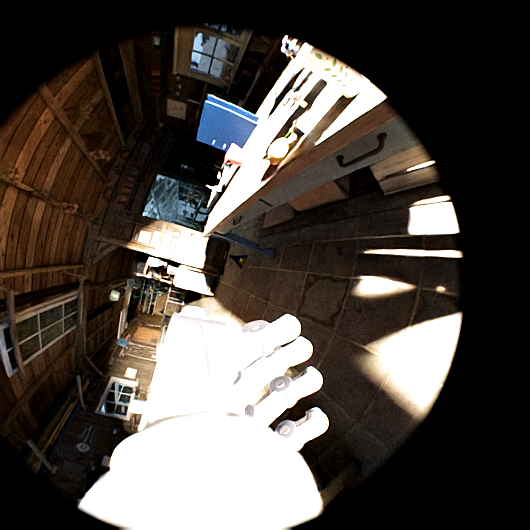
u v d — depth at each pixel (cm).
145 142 193.3
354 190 44.3
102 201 210.3
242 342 5.7
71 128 75.4
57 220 129.3
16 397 70.5
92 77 53.4
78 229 183.1
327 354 62.4
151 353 430.8
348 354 50.8
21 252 86.4
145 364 369.1
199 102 140.3
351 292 58.6
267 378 5.9
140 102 133.8
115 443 132.7
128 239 238.4
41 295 97.7
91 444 116.6
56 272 154.7
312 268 90.2
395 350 30.1
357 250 58.2
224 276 269.2
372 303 45.9
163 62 74.6
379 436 20.0
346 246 65.4
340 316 62.0
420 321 23.3
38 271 111.2
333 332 63.5
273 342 5.9
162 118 188.5
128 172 214.9
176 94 133.3
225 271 270.8
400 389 22.3
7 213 58.6
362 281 53.2
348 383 44.7
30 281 106.7
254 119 50.6
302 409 61.0
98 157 124.6
